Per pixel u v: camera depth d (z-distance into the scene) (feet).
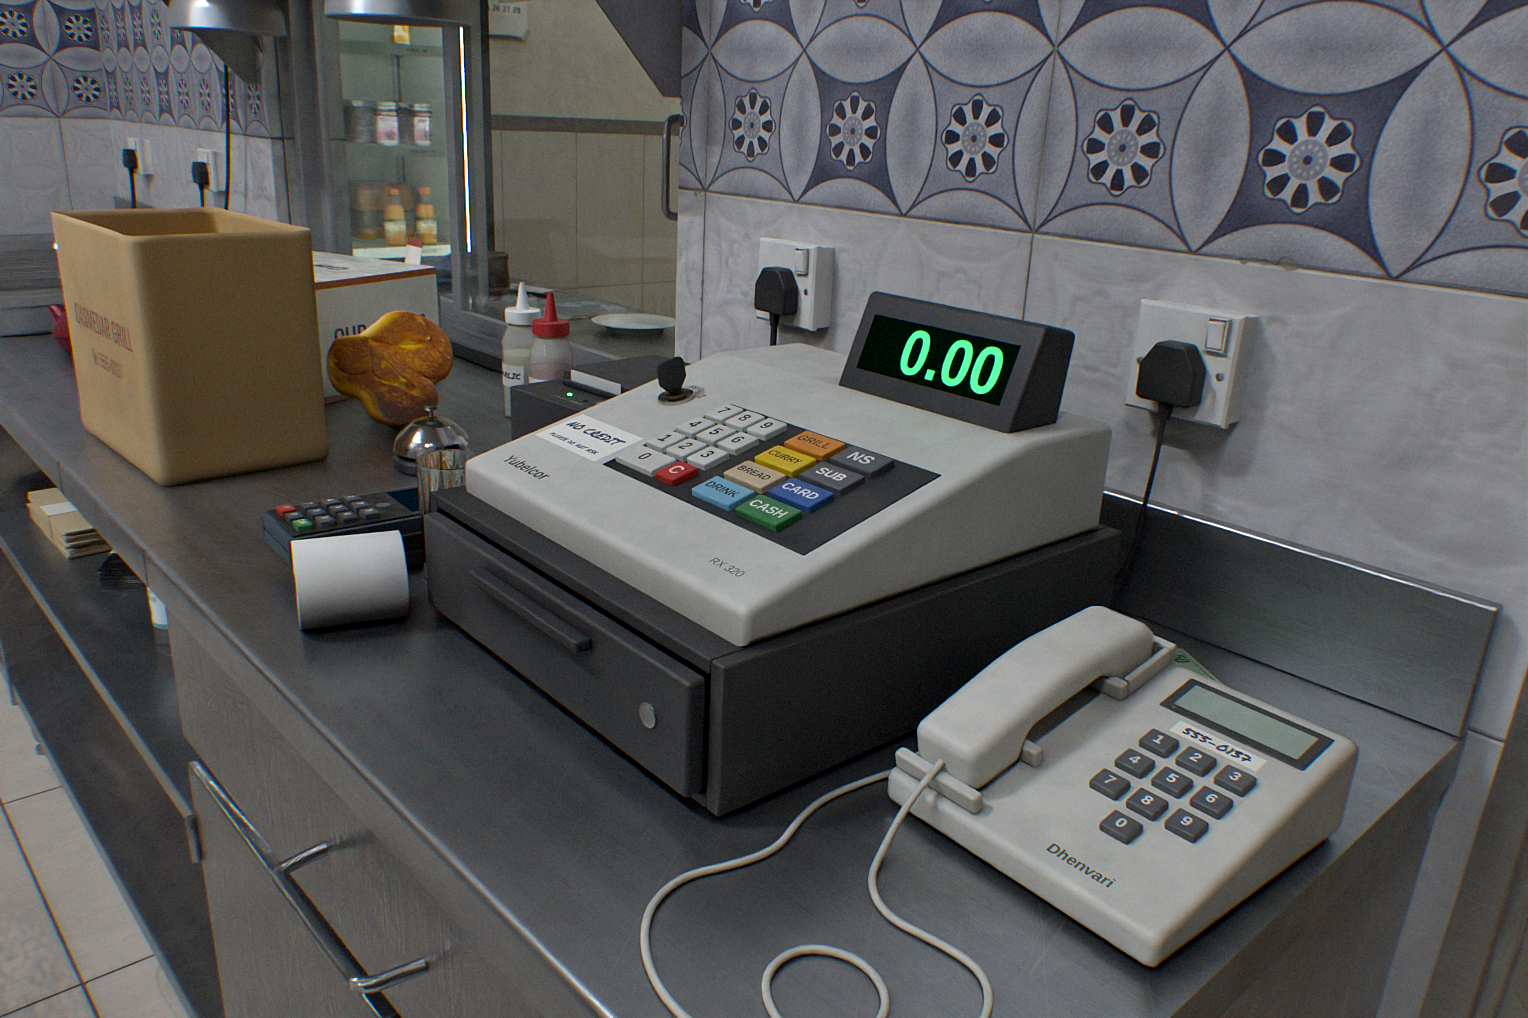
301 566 2.707
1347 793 2.130
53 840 6.617
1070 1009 1.720
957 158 3.371
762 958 1.794
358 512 3.174
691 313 4.440
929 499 2.330
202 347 3.720
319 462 4.100
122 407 3.915
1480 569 2.534
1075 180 3.097
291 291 3.871
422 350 4.596
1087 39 2.990
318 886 2.700
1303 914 2.066
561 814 2.134
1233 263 2.818
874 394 2.836
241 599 2.964
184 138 8.549
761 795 2.176
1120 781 2.058
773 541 2.257
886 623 2.281
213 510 3.580
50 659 7.340
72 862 6.439
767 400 2.898
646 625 2.177
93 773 6.322
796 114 3.820
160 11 8.418
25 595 7.135
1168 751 2.118
